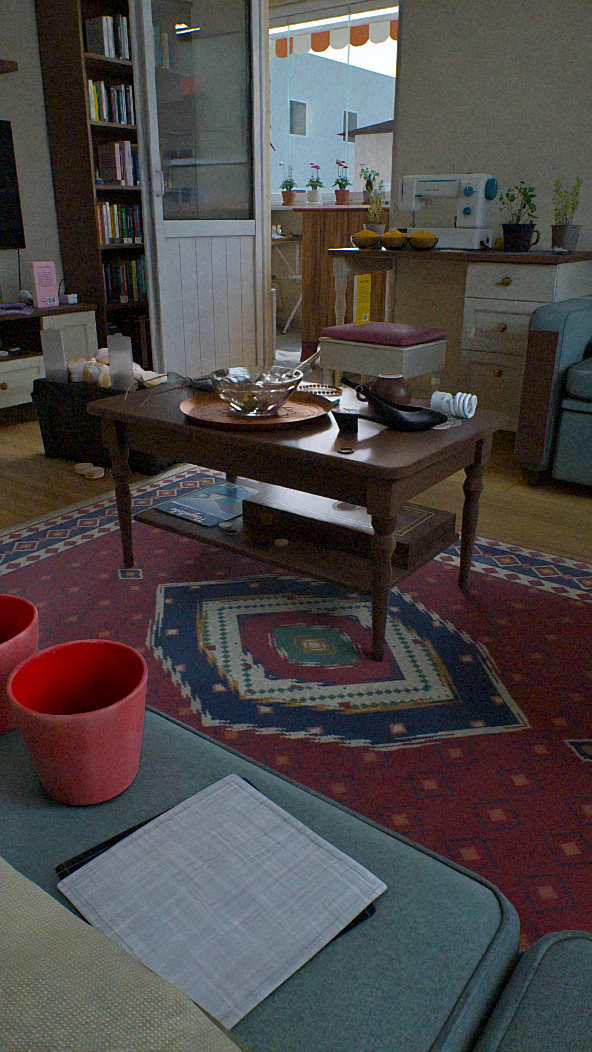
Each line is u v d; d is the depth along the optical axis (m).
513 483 2.689
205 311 3.825
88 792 0.572
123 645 0.617
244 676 1.543
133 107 4.022
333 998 0.440
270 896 0.501
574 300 2.586
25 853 0.543
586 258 2.871
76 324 3.544
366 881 0.515
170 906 0.493
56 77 3.534
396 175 3.479
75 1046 0.322
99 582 1.941
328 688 1.503
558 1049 0.415
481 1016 0.456
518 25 2.978
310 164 5.818
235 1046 0.354
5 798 0.591
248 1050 0.355
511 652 1.627
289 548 1.779
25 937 0.375
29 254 3.772
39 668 0.608
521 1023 0.436
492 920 0.503
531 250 3.117
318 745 1.340
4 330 3.589
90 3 3.672
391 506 1.433
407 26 3.238
